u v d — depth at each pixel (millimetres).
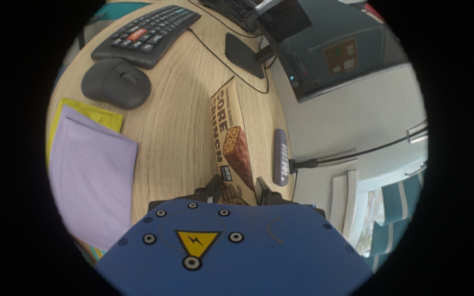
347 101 205
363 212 140
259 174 206
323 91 126
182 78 138
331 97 249
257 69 306
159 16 83
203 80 165
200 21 201
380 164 108
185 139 127
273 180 230
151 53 89
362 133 168
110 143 57
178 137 122
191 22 152
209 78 176
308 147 307
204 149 142
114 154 60
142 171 84
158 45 96
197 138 139
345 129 214
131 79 62
